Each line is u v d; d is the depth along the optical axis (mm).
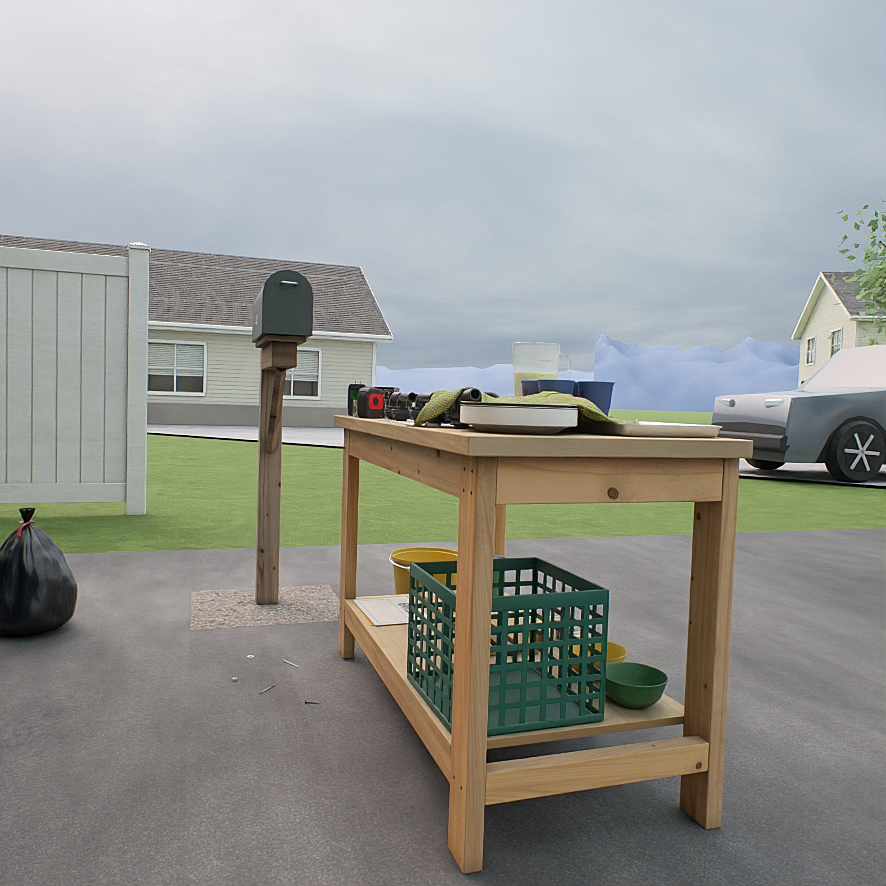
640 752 1444
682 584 3614
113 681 2175
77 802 1530
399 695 1769
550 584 3528
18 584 2517
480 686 1324
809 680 2366
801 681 2355
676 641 2721
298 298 2515
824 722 2047
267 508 3008
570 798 1607
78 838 1407
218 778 1644
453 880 1319
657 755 1457
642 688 1565
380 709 2038
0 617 2500
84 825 1450
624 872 1357
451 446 1340
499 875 1337
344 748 1804
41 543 2597
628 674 1703
